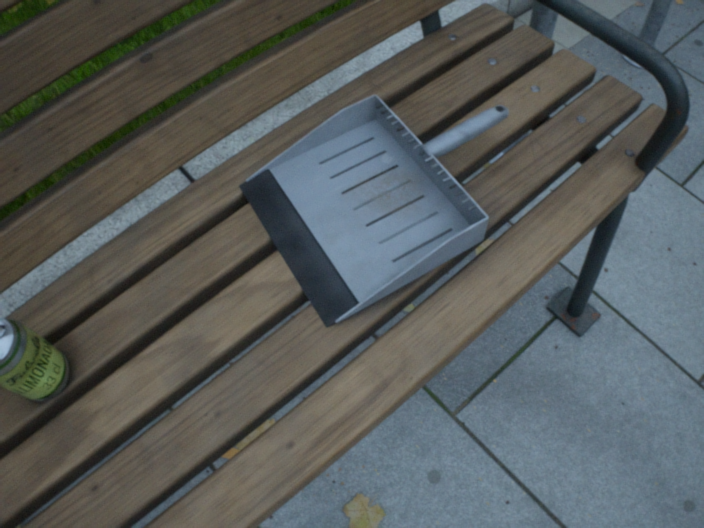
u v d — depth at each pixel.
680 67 1.426
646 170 0.689
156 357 0.607
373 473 0.955
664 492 0.891
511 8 1.516
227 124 0.690
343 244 0.660
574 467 0.930
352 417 0.559
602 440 0.949
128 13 0.544
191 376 0.596
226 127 0.691
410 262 0.642
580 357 1.032
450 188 0.638
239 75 0.668
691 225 1.162
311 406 0.568
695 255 1.123
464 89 0.785
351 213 0.682
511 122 0.747
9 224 0.578
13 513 0.526
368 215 0.679
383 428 0.995
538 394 1.003
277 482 0.531
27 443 0.563
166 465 0.545
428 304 0.617
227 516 0.516
